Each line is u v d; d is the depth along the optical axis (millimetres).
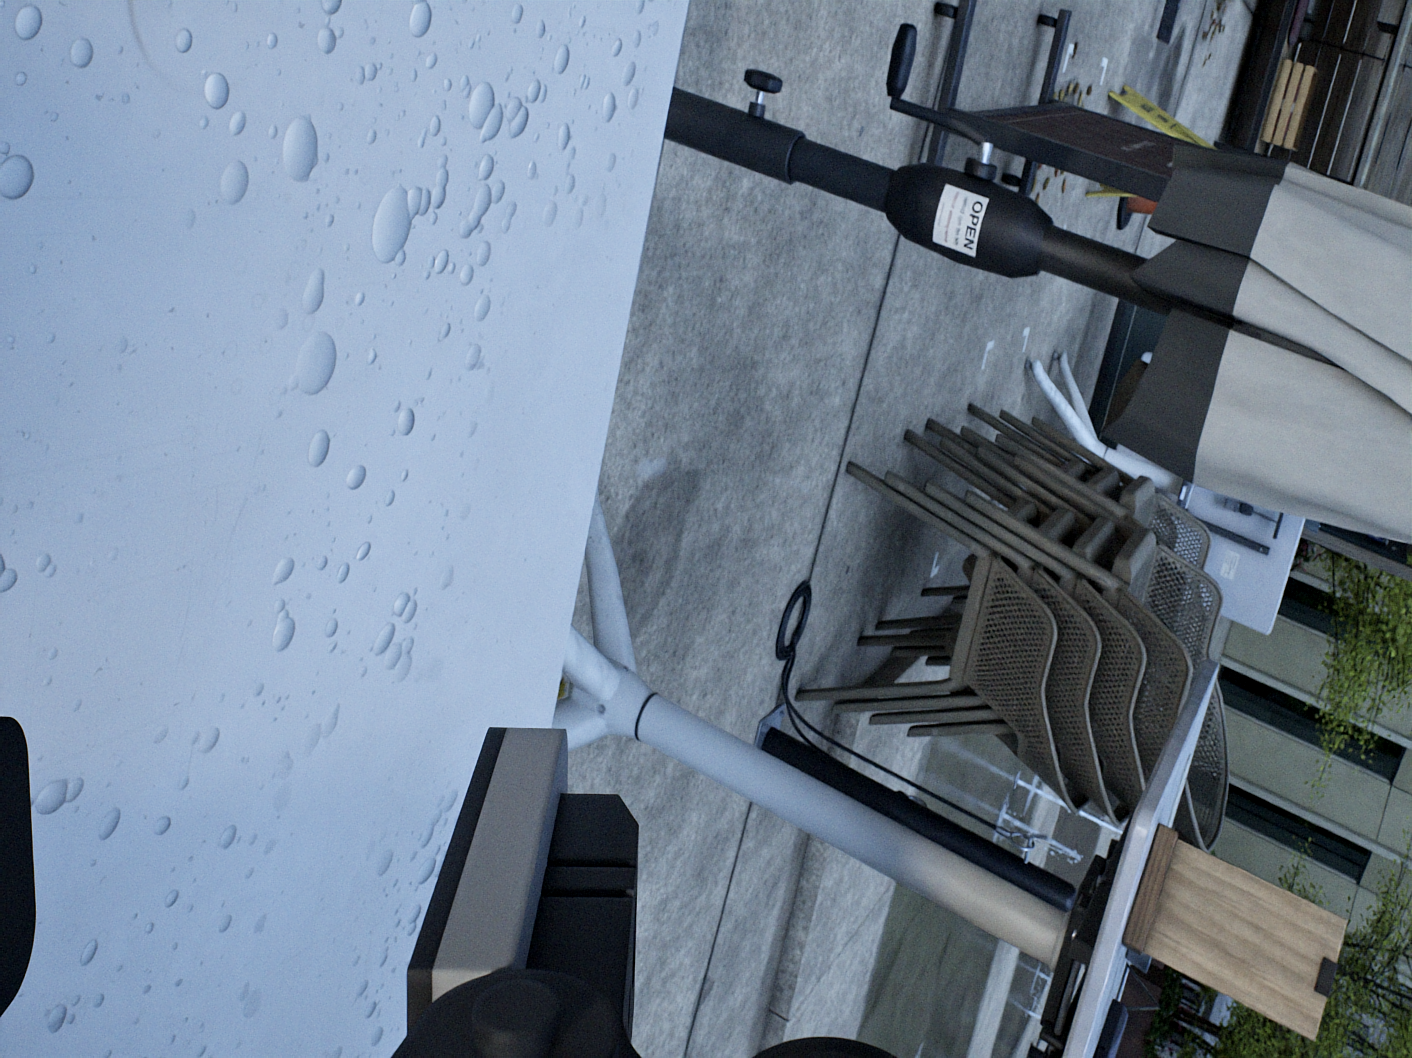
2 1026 533
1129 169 3134
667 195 2356
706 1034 3896
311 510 614
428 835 781
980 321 4470
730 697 3318
